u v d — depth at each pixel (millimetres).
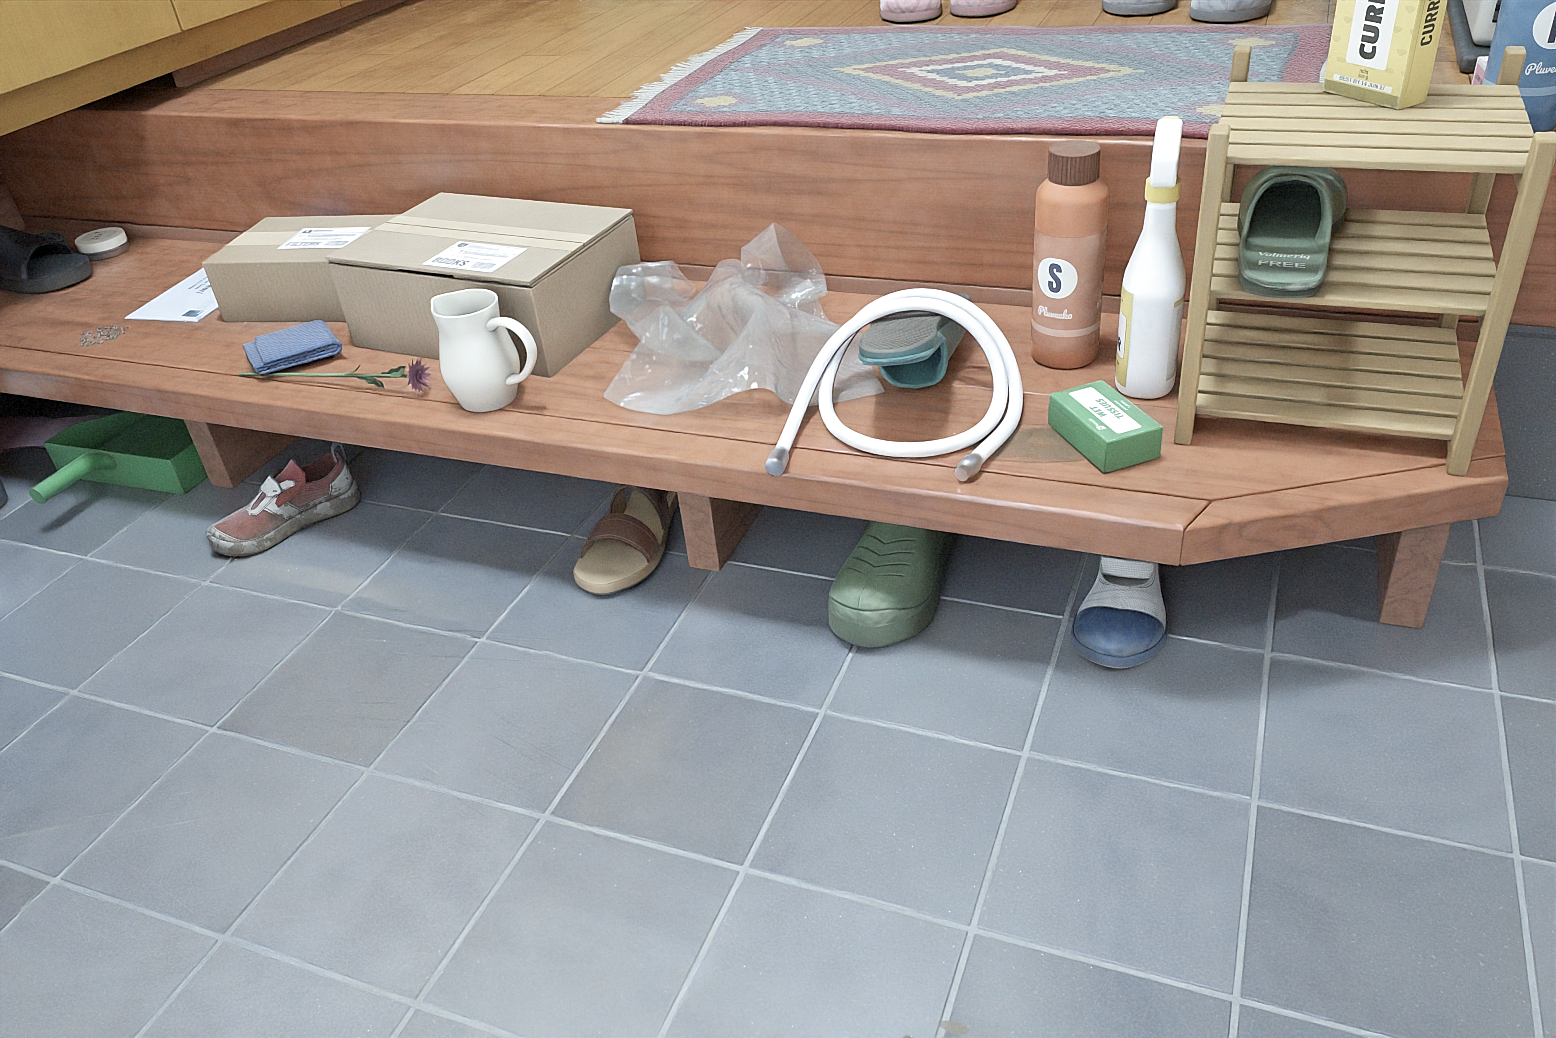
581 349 1423
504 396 1318
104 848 1113
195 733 1232
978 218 1381
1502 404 1307
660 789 1111
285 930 1018
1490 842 981
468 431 1298
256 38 1918
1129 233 1326
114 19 1657
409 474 1621
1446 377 1154
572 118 1531
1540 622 1189
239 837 1109
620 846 1060
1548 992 871
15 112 1572
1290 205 1183
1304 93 1128
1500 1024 854
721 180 1475
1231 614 1239
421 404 1353
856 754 1125
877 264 1462
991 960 933
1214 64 1455
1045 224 1206
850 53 1651
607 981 949
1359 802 1026
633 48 1813
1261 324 1271
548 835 1078
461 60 1849
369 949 994
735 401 1294
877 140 1373
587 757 1156
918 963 937
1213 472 1102
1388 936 919
